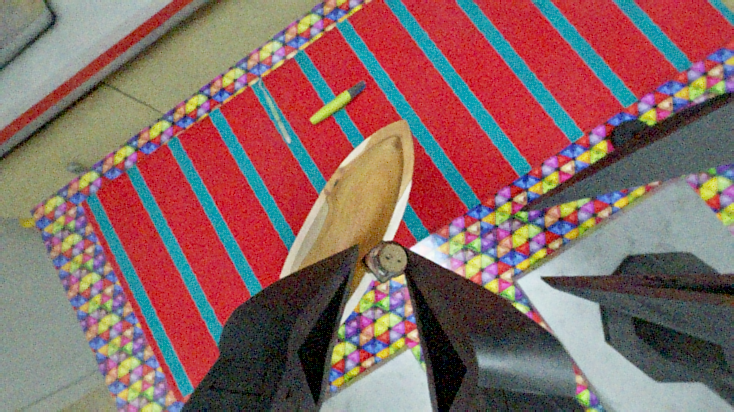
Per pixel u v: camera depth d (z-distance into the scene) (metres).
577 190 0.056
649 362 0.279
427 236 0.339
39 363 0.634
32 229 0.786
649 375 0.278
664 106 0.322
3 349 0.597
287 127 0.375
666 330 0.252
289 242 0.359
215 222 0.375
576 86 0.335
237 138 0.382
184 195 0.384
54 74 0.331
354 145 0.361
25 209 0.496
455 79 0.353
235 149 0.381
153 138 0.400
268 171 0.372
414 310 0.085
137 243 0.386
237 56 0.477
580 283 0.060
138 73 0.400
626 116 0.326
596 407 0.302
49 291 0.734
